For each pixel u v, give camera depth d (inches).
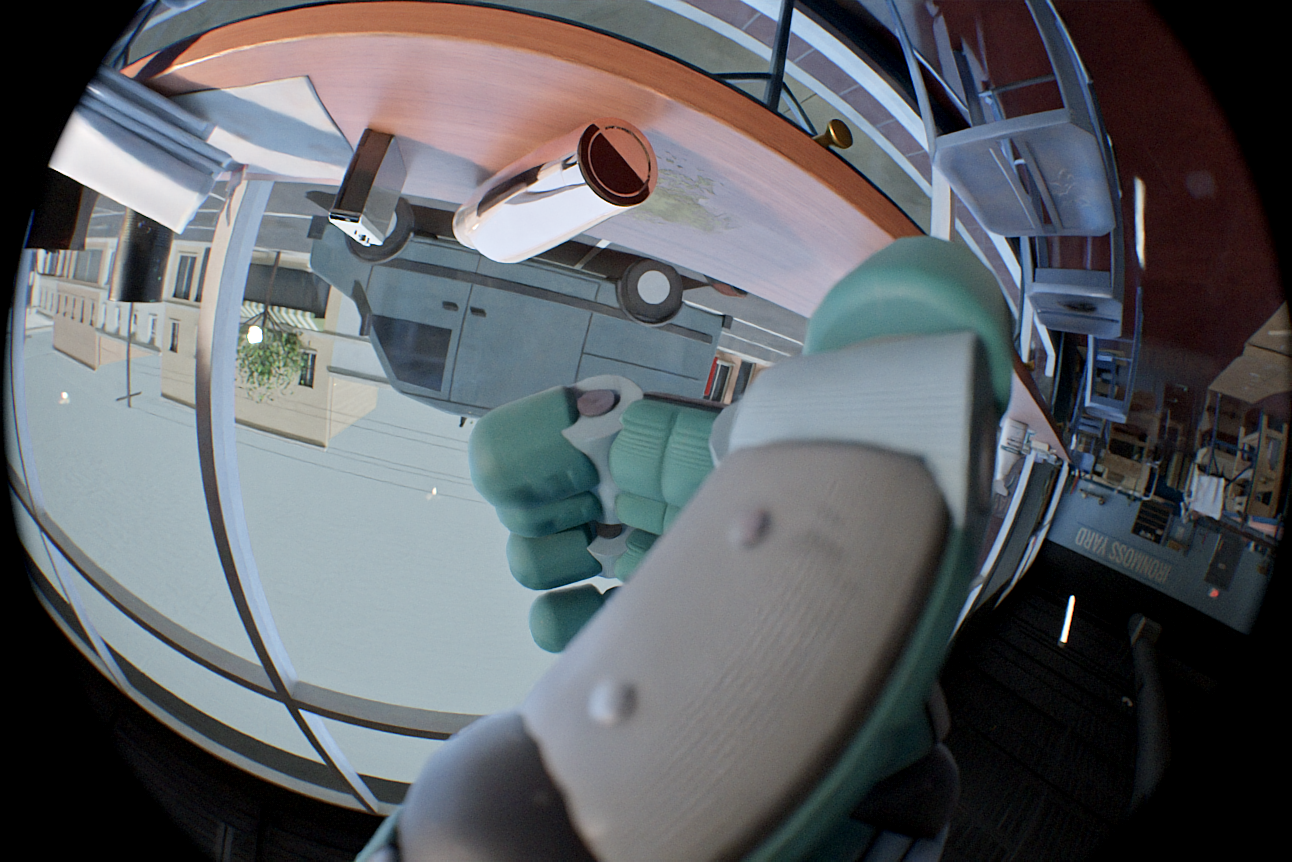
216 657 12.59
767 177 8.64
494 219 9.61
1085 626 111.78
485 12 4.24
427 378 146.10
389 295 132.23
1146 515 97.30
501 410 2.12
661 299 176.49
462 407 154.64
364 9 3.03
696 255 18.09
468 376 153.05
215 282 11.08
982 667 113.63
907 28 19.67
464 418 161.46
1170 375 32.87
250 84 3.12
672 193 11.38
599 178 7.09
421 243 132.48
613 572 3.07
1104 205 7.95
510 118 7.73
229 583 13.50
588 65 5.44
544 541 2.80
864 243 10.48
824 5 20.45
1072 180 8.80
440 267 137.97
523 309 155.95
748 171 8.63
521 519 2.47
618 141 7.12
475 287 146.15
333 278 119.56
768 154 7.50
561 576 2.78
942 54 20.52
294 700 16.16
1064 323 23.77
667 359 185.37
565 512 2.56
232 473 14.93
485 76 5.74
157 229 4.51
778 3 20.11
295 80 3.94
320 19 2.58
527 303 156.01
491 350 154.57
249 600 14.70
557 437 1.99
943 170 16.01
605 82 5.93
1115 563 116.56
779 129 7.20
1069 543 172.64
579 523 2.72
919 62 23.94
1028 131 8.43
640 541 2.91
